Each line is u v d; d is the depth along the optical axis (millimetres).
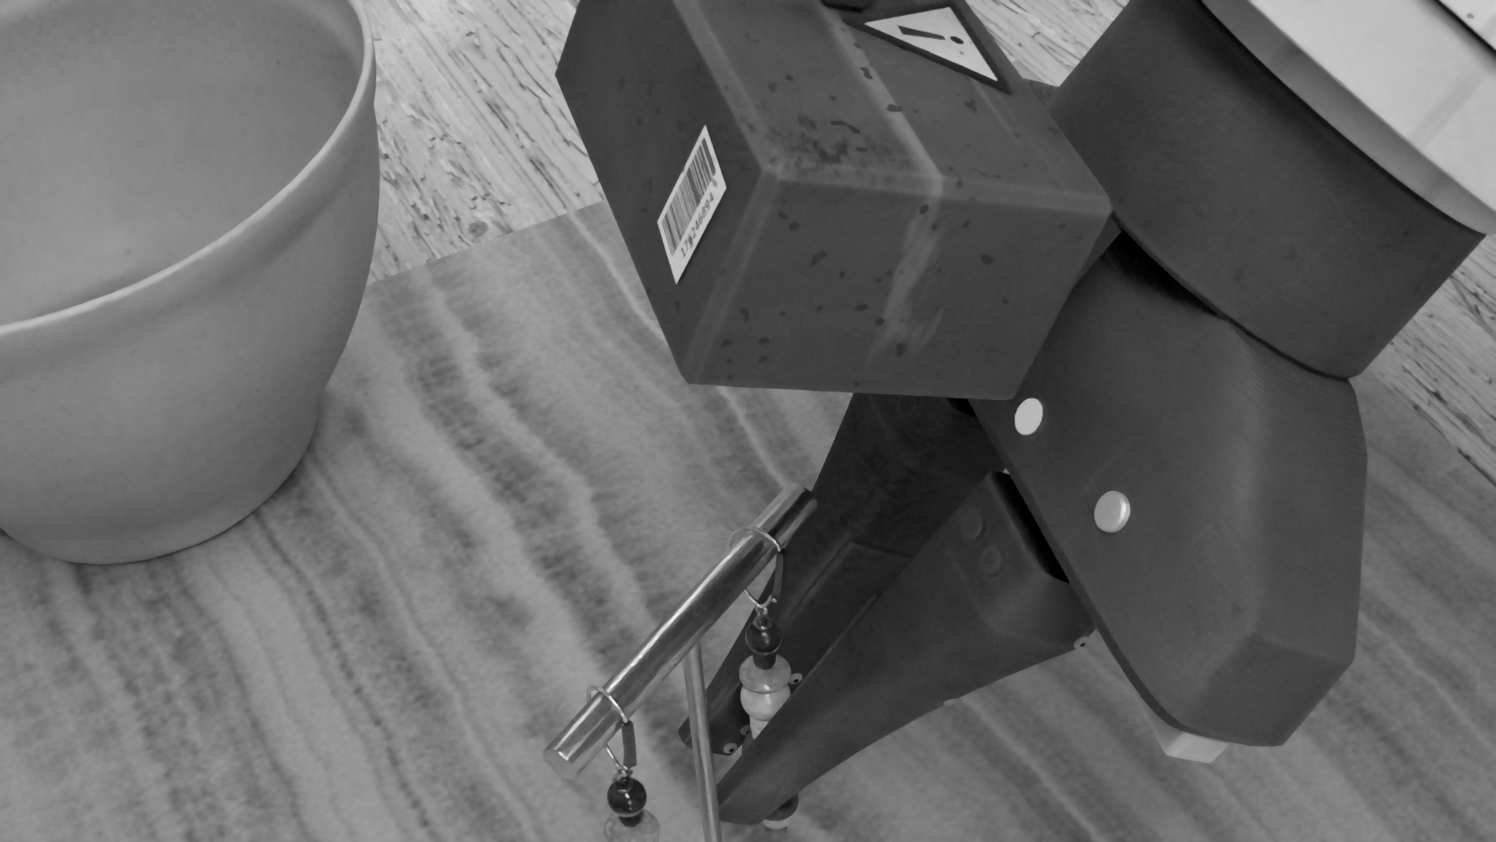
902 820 406
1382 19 224
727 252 217
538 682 436
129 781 418
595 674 438
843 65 232
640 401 502
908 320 230
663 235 232
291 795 415
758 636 317
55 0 490
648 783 415
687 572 459
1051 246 229
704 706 306
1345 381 275
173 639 449
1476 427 485
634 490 479
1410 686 424
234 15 492
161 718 431
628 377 509
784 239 215
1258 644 247
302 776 419
